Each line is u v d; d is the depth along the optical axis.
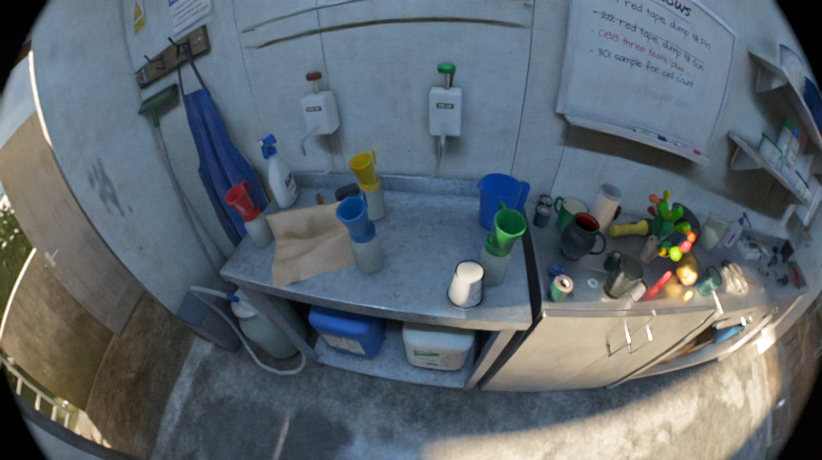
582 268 0.614
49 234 0.537
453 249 0.689
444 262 0.659
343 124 0.754
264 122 0.777
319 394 1.169
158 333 1.313
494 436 0.982
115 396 0.813
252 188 0.953
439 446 0.972
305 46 0.583
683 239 0.558
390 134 0.757
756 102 0.243
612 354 0.581
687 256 0.516
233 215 1.018
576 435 0.899
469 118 0.679
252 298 0.755
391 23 0.524
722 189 0.542
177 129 0.825
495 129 0.687
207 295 1.208
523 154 0.721
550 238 0.700
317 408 1.111
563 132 0.642
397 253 0.687
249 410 1.054
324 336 1.093
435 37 0.537
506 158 0.743
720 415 0.548
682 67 0.359
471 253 0.676
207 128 0.751
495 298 0.575
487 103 0.638
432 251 0.687
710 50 0.265
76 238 0.828
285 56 0.606
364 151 0.813
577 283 0.582
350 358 1.215
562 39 0.465
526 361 0.751
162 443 0.732
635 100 0.493
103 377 0.872
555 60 0.510
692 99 0.404
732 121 0.364
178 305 1.102
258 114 0.756
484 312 0.551
